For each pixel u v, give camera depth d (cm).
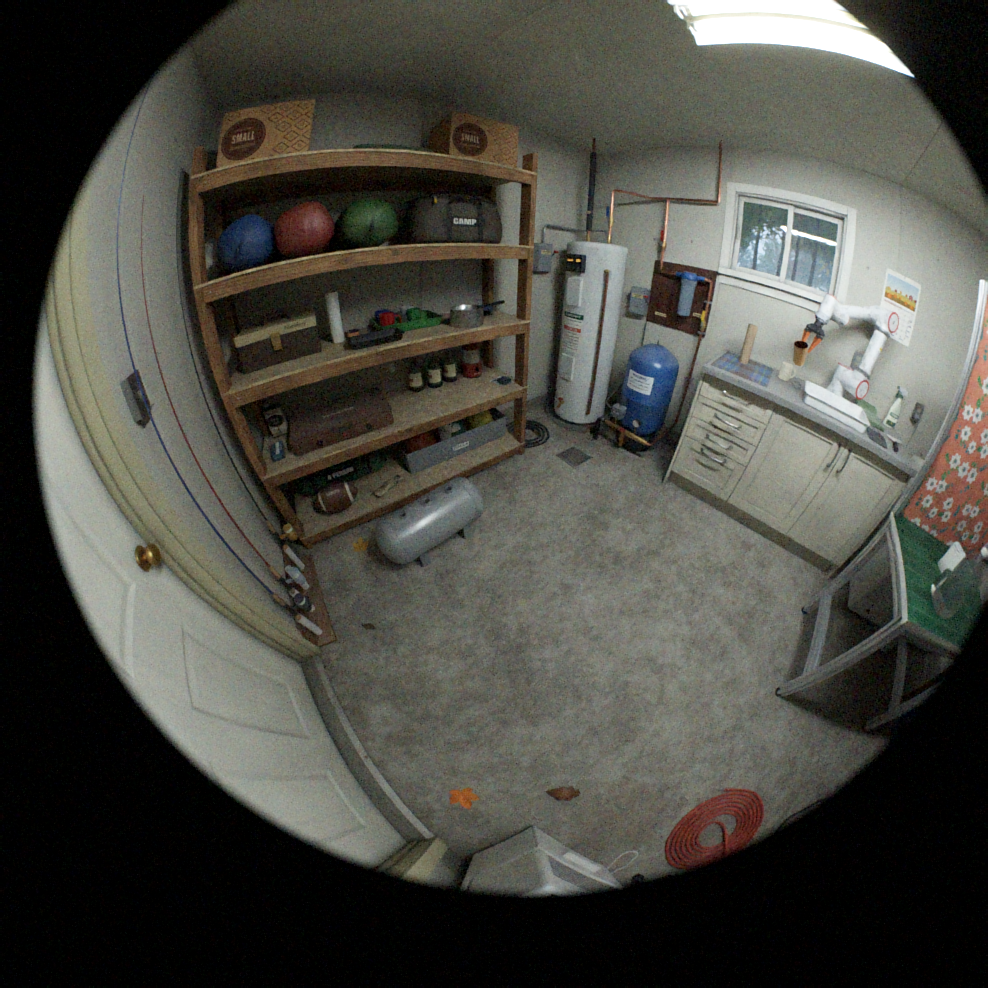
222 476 66.7
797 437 107.3
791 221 111.2
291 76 40.3
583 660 86.1
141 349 27.1
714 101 74.3
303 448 106.4
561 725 60.6
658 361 181.4
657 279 198.5
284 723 25.4
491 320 159.4
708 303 169.5
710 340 182.7
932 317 48.1
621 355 248.7
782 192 104.7
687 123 106.4
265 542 83.1
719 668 71.9
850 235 80.9
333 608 91.7
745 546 130.3
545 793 33.4
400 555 106.3
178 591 23.6
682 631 92.8
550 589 117.9
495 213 135.4
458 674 78.1
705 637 87.6
